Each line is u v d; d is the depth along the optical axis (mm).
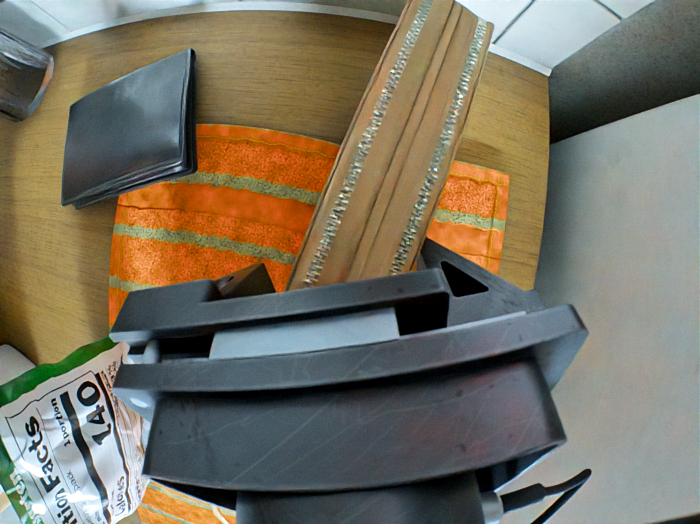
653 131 134
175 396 57
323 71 199
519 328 54
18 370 175
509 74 205
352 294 68
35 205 191
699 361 89
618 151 174
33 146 185
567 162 241
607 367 166
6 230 190
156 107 170
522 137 210
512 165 211
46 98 181
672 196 123
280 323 68
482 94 206
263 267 124
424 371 53
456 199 207
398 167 109
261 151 198
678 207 118
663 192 131
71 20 153
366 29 197
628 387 141
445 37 105
